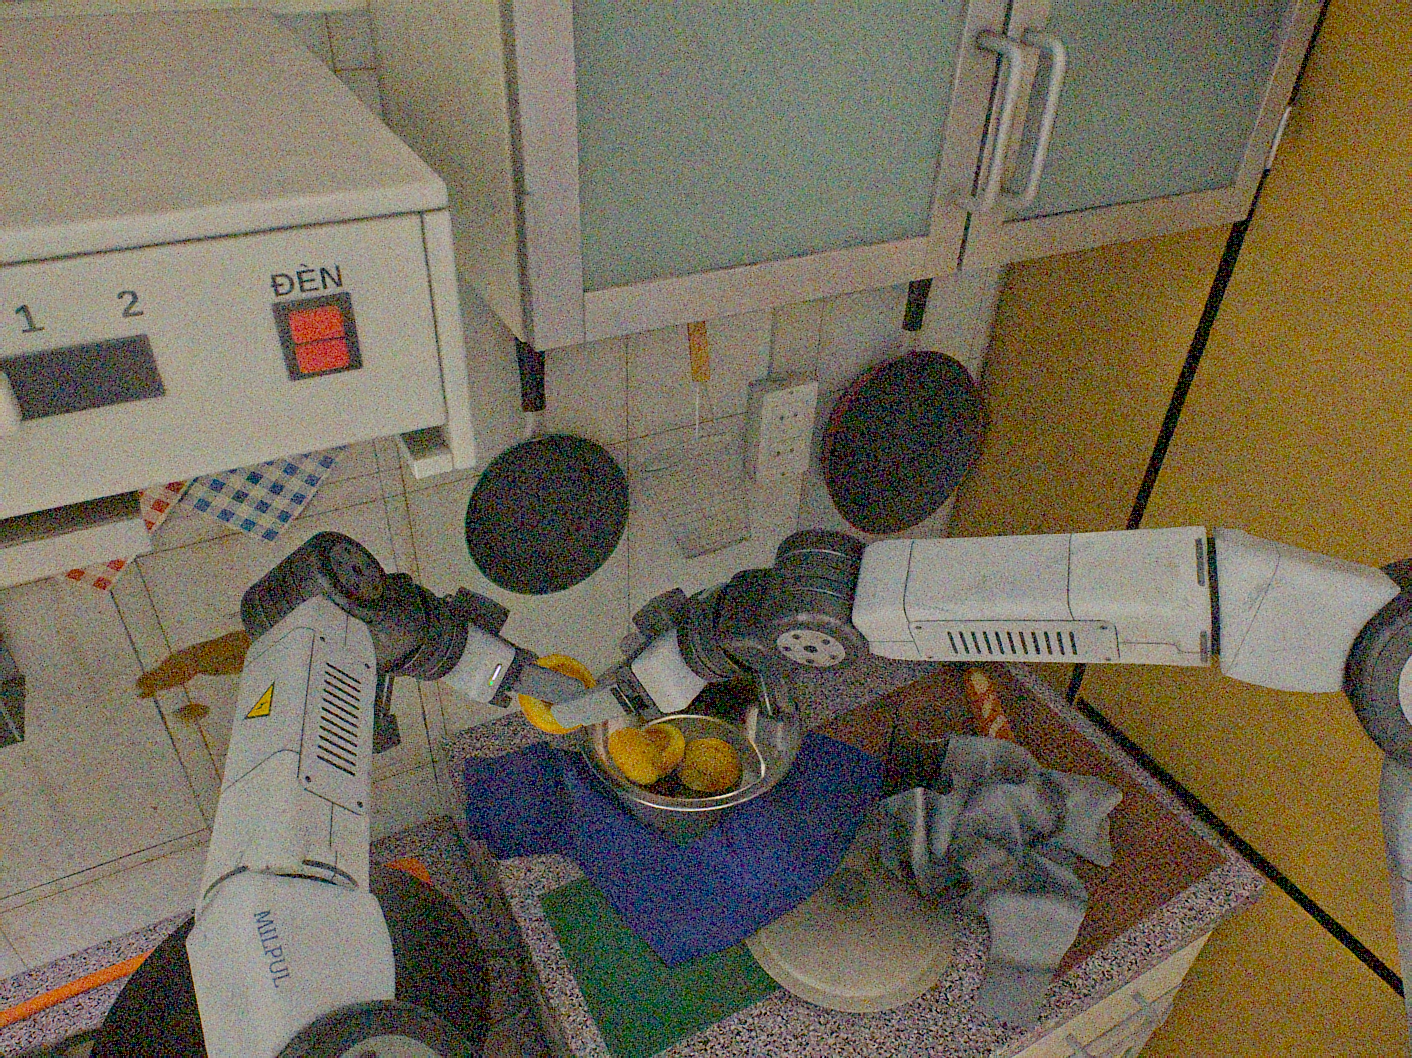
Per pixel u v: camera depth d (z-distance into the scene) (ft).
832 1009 3.113
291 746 1.709
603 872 3.417
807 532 2.144
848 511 4.175
